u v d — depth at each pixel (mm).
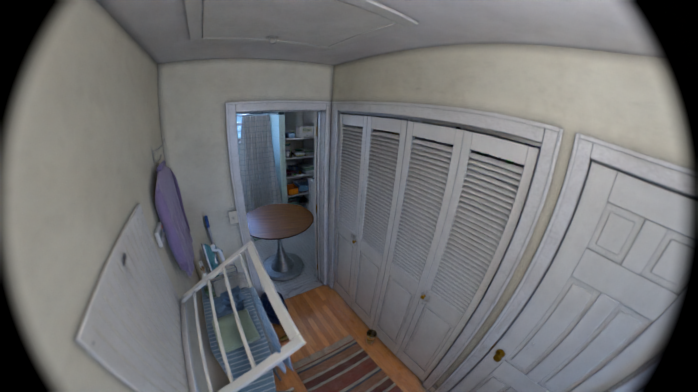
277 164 3881
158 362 395
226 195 1597
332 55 1334
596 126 433
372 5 552
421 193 1242
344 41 978
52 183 184
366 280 1926
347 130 1753
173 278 913
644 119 280
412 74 1091
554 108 557
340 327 2061
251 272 1954
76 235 242
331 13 636
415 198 1299
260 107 1485
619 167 379
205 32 667
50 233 169
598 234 484
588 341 478
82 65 239
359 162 1699
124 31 413
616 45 264
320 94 1734
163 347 475
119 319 306
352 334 1986
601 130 420
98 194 356
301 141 4601
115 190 462
